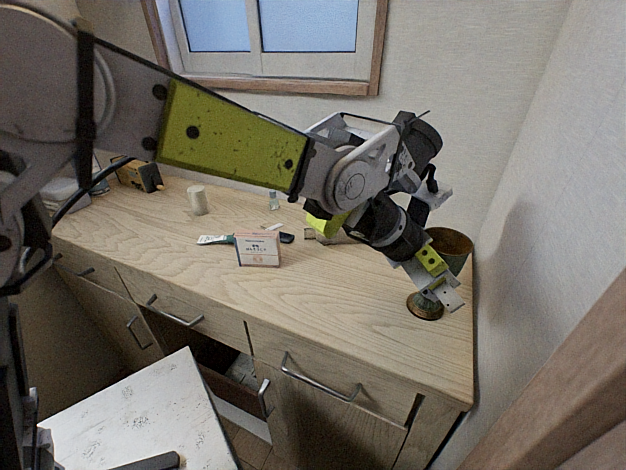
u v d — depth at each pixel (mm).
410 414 507
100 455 341
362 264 600
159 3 726
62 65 97
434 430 470
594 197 236
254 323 504
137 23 760
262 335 548
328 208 231
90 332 1074
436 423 457
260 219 758
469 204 639
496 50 485
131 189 925
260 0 626
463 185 623
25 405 209
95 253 651
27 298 870
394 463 611
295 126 721
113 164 278
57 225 744
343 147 215
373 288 541
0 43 87
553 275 270
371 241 306
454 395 377
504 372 325
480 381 398
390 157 265
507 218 468
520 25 457
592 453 111
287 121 723
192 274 579
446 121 573
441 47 514
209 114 138
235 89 739
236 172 161
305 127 711
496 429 172
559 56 415
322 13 589
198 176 977
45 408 991
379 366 413
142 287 679
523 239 372
